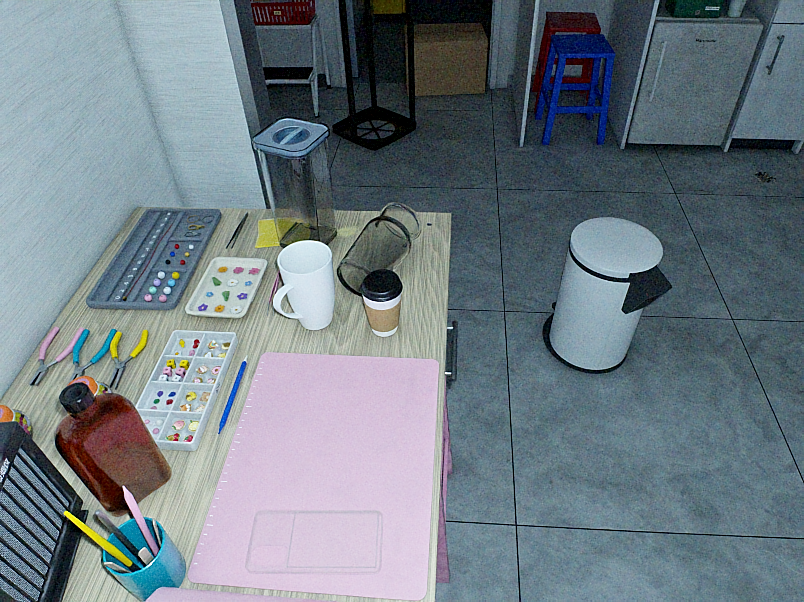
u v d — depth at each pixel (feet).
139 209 4.178
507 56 10.938
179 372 2.987
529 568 4.705
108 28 3.783
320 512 2.465
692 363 6.210
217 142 4.542
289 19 10.300
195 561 2.323
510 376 6.156
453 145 9.753
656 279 5.178
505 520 5.009
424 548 2.341
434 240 3.814
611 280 5.280
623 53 9.474
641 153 9.421
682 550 4.765
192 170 4.737
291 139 3.331
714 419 5.687
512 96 11.073
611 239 5.485
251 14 4.134
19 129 3.038
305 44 11.077
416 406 2.852
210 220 4.022
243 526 2.427
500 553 4.802
